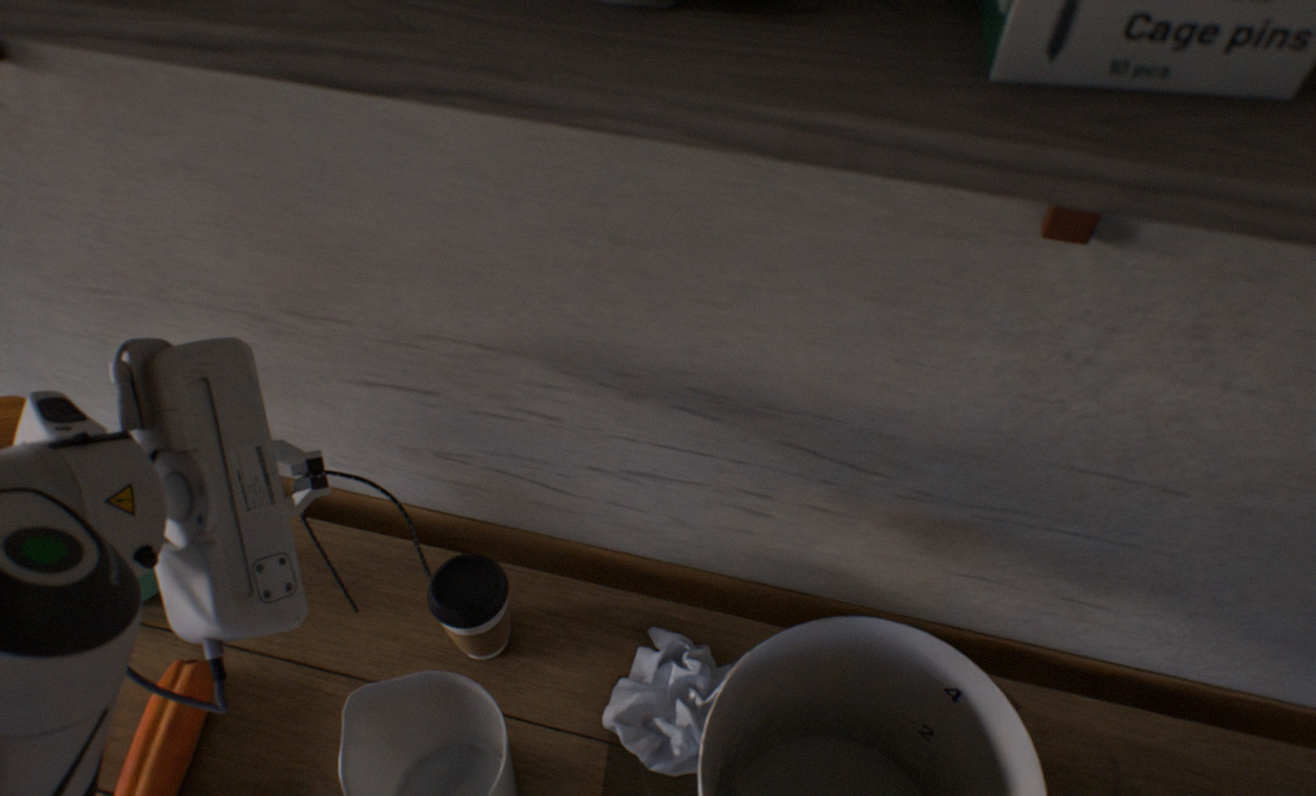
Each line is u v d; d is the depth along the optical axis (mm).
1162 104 325
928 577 833
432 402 809
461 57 341
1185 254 514
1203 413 601
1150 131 316
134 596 472
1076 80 329
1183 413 606
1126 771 812
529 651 875
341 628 888
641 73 335
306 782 806
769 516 819
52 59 607
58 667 433
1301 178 302
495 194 604
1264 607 746
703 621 892
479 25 353
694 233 589
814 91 329
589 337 691
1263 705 858
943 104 325
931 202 528
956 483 719
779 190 547
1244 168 305
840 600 903
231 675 861
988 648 901
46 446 536
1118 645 843
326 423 881
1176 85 326
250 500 640
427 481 920
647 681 845
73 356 899
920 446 696
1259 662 809
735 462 769
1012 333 588
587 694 851
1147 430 625
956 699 696
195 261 736
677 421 745
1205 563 721
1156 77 325
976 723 688
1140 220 504
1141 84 327
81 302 822
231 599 612
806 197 546
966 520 753
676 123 337
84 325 850
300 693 851
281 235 687
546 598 906
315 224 668
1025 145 312
